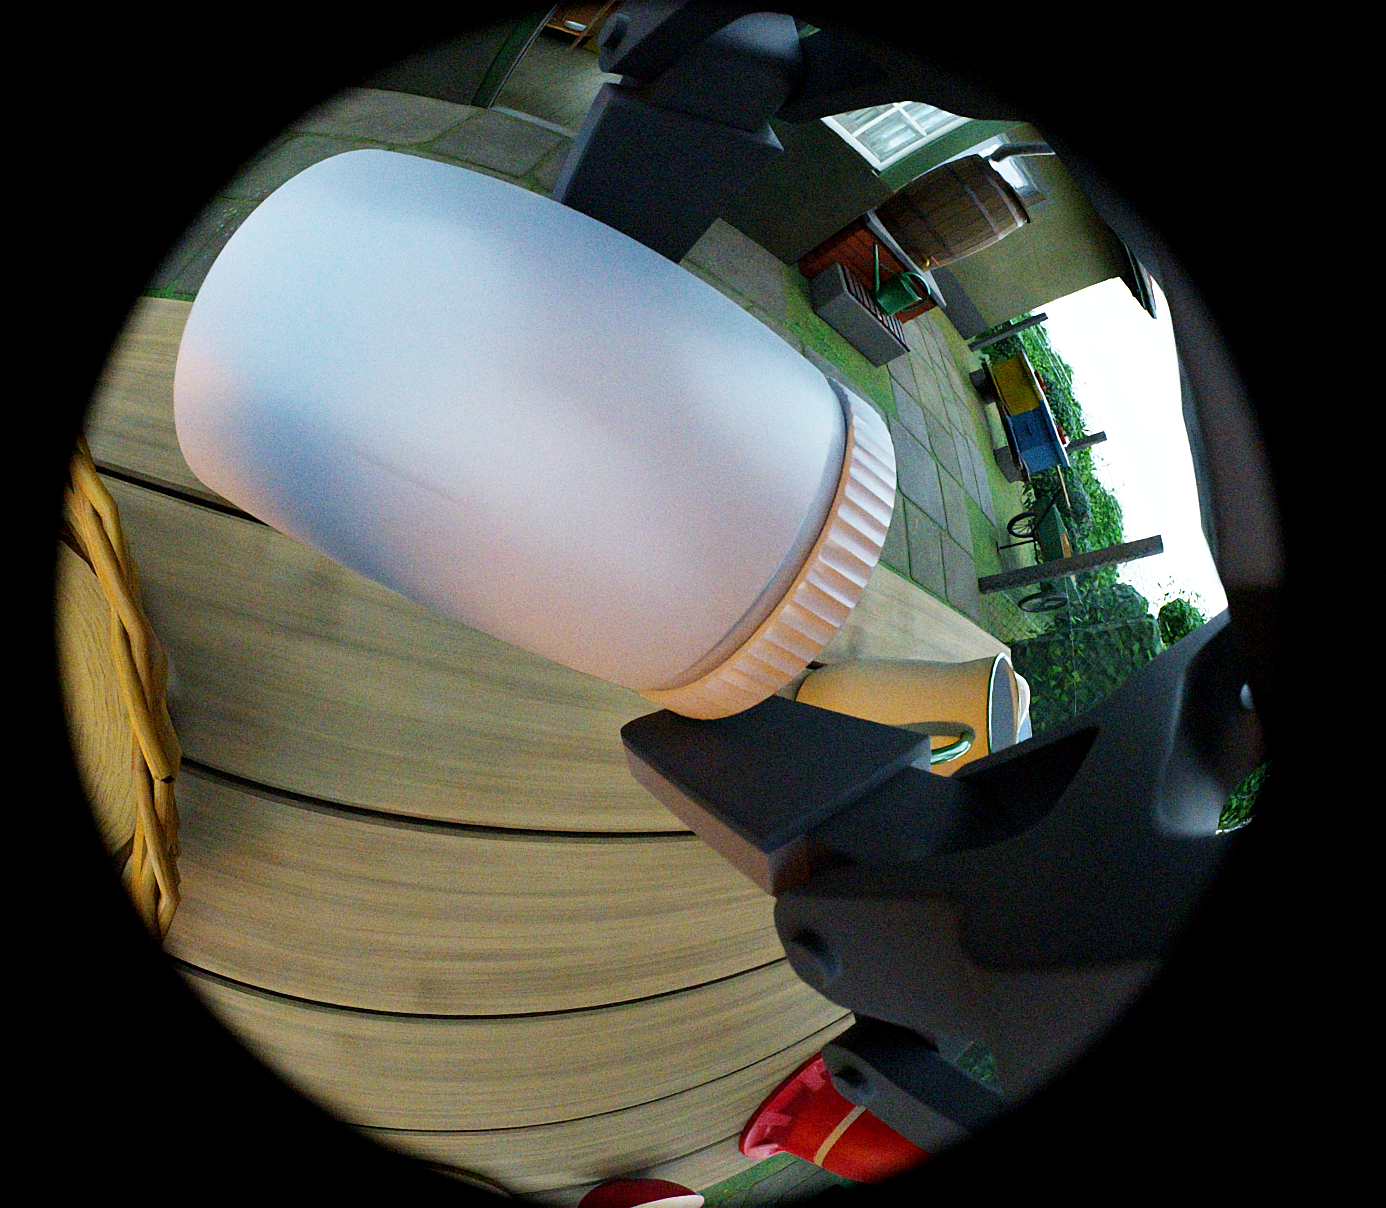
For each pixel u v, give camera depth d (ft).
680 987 0.833
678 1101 0.729
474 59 2.542
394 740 0.648
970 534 9.155
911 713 0.894
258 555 0.550
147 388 0.376
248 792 0.474
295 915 0.457
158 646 0.298
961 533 8.735
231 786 0.457
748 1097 0.844
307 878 0.495
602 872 0.805
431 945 0.585
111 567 0.189
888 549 6.436
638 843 0.861
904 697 0.923
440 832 0.658
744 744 0.170
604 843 0.822
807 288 7.044
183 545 0.455
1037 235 9.366
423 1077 0.455
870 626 1.452
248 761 0.486
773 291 6.268
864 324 6.871
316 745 0.567
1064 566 7.172
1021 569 8.063
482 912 0.657
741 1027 0.895
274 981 0.375
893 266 6.355
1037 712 7.920
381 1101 0.368
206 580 0.483
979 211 4.549
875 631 1.467
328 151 2.266
